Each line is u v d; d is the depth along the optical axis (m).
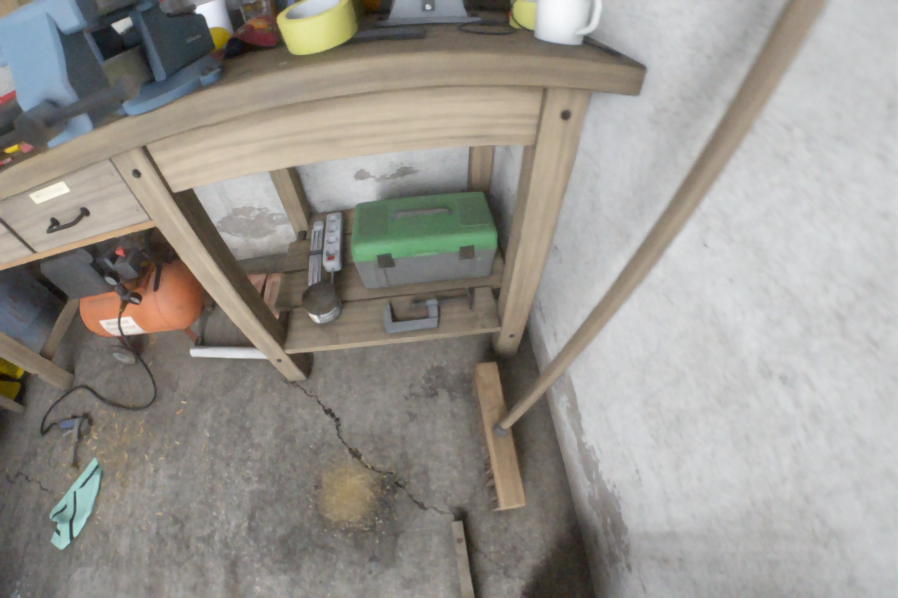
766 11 0.176
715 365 0.332
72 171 0.305
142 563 0.593
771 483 0.238
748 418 0.279
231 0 0.556
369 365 1.045
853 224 0.158
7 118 0.325
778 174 0.220
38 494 0.627
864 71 0.121
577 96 0.415
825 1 0.107
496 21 0.473
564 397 0.837
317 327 0.894
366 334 0.884
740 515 0.273
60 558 0.533
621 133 0.460
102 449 0.775
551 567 0.692
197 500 0.739
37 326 0.902
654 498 0.447
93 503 0.655
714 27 0.237
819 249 0.192
